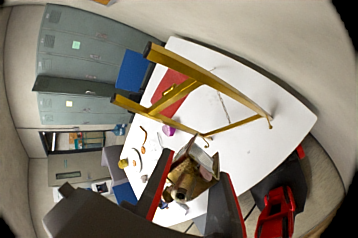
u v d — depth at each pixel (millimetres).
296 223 364
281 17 85
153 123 726
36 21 718
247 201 821
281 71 234
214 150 429
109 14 820
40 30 673
